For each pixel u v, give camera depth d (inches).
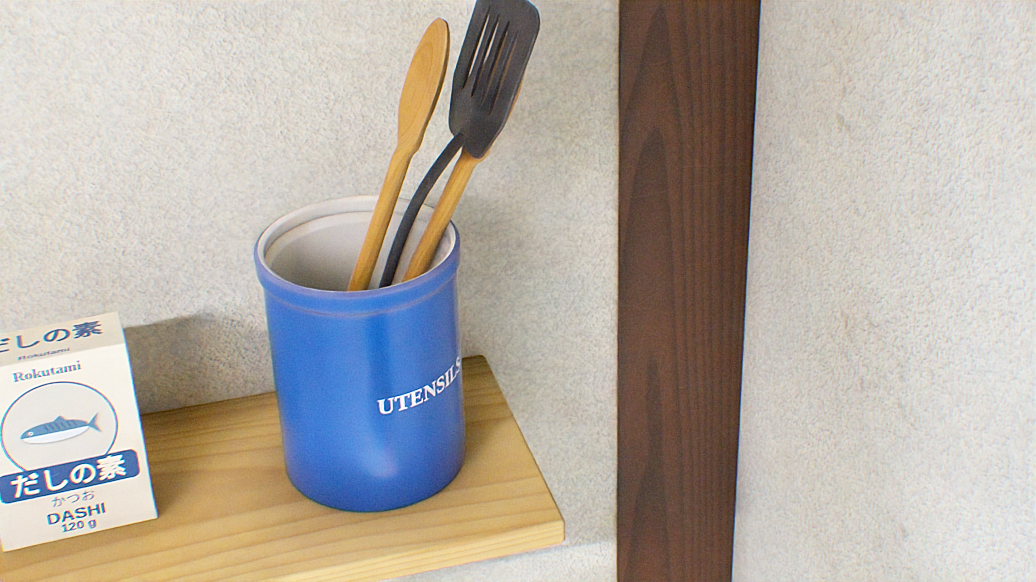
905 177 37.03
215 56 40.29
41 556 39.51
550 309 46.58
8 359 37.58
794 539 47.39
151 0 39.19
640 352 47.92
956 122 34.38
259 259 38.69
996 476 35.14
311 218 41.05
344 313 37.46
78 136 40.33
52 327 38.72
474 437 43.15
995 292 33.94
